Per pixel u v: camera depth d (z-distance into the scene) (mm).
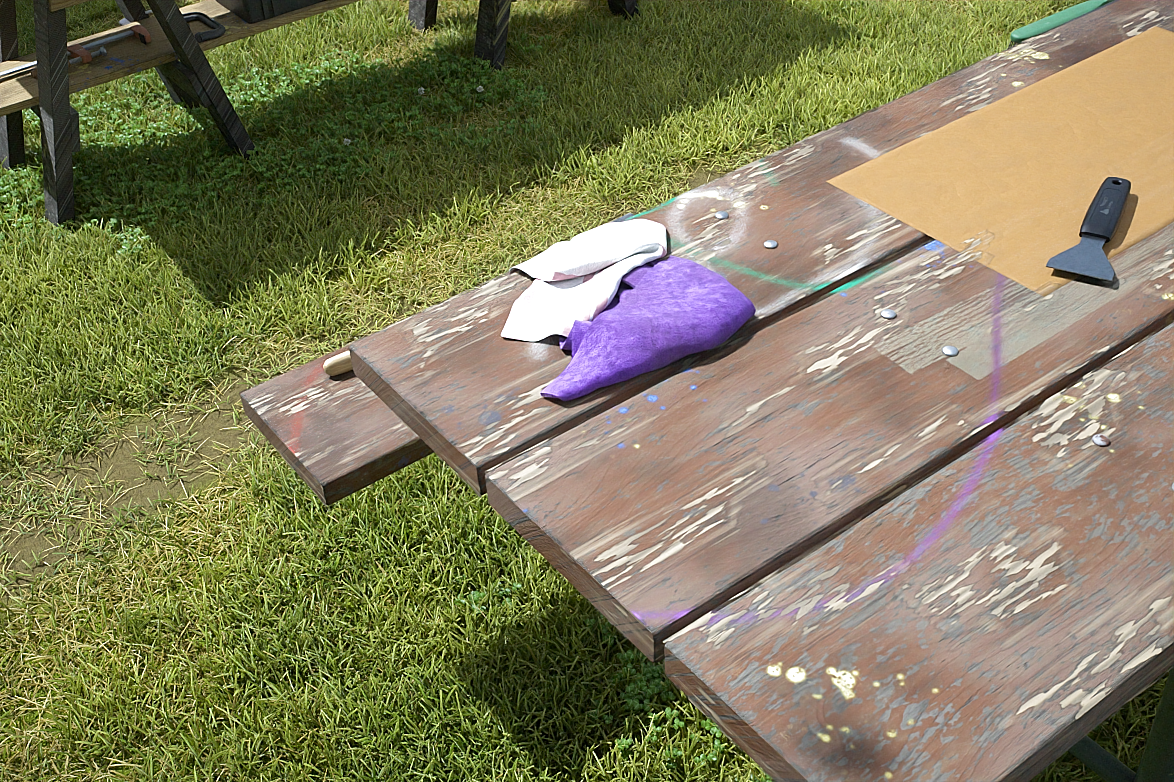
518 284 1388
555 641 1961
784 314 1335
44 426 2448
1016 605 1014
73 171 3212
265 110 3424
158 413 2476
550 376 1265
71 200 2988
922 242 1421
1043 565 1044
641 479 1147
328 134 3236
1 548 2225
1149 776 1319
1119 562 1093
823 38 3515
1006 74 1691
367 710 1898
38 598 2123
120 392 2505
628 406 1224
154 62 3052
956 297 1326
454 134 3202
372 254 2804
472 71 3531
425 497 2165
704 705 992
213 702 1930
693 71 3389
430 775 1774
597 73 3409
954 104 1638
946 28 3501
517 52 3546
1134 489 1103
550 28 3694
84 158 3278
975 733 927
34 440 2437
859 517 1097
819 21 3503
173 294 2697
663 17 3675
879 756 962
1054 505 1094
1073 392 1203
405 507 2172
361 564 2128
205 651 2017
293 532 2167
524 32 3667
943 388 1278
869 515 1101
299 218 2953
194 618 2075
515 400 1240
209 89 3059
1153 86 1644
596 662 1901
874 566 1053
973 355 1253
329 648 1965
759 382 1240
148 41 3102
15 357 2575
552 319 1325
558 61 3451
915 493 1114
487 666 1885
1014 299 1318
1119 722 1810
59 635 2041
